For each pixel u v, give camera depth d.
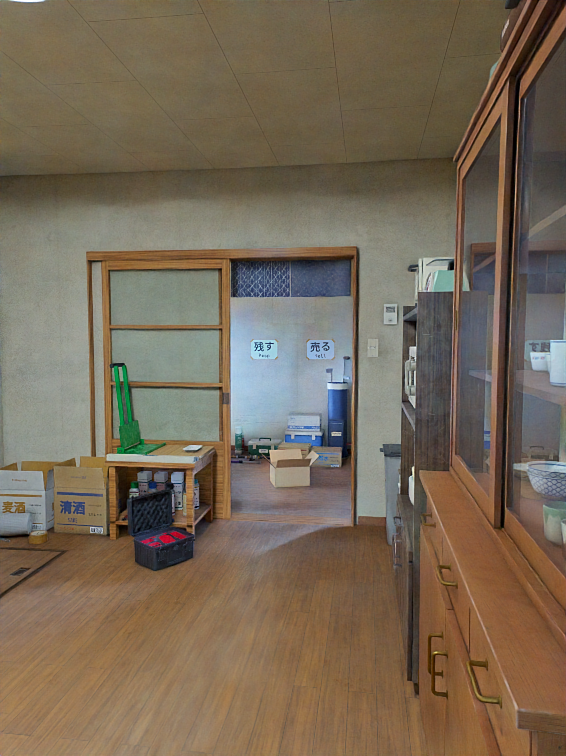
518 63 1.121
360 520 3.837
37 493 3.699
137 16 2.071
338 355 6.164
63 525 3.675
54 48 2.304
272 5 1.996
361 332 3.757
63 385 4.105
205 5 1.999
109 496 3.533
